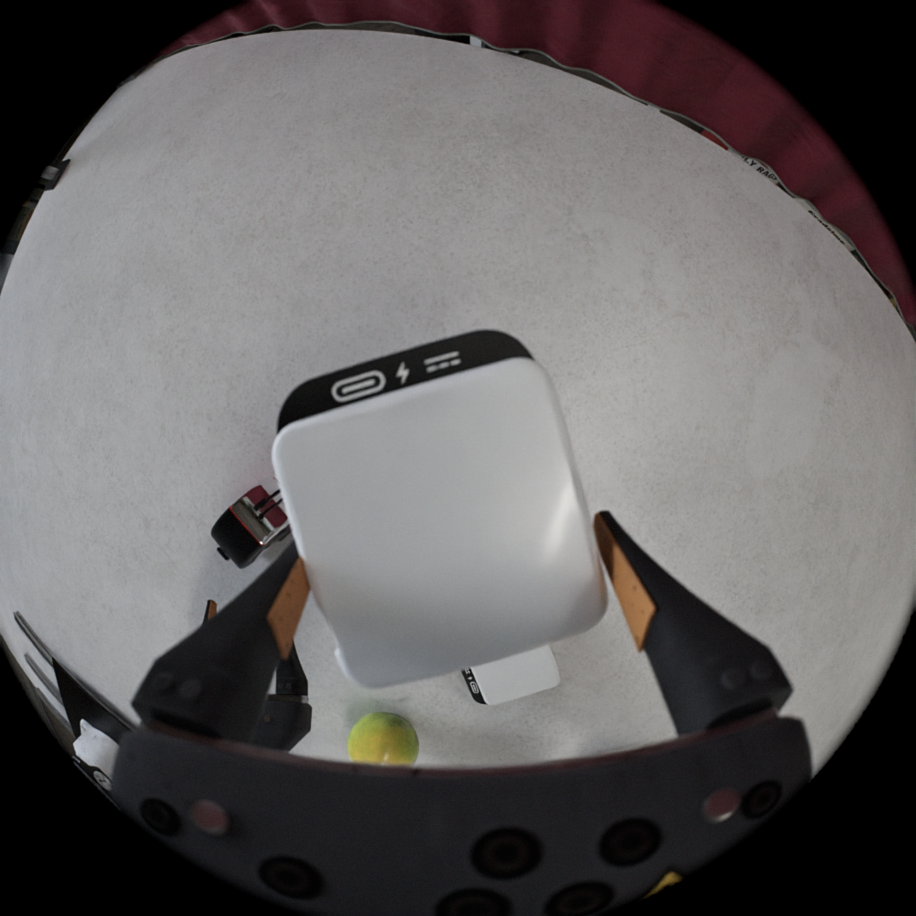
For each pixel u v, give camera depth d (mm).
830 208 307
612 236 358
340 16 325
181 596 407
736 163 341
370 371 109
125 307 385
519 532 105
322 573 104
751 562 375
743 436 366
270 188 369
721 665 62
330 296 375
